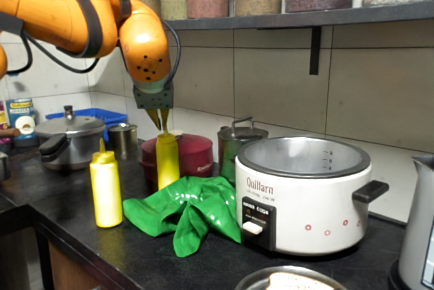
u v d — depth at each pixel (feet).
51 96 5.126
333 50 2.839
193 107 4.102
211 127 3.968
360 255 2.349
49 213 2.975
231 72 3.597
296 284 1.944
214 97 3.836
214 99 3.842
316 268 2.223
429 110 2.489
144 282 2.129
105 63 5.186
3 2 1.617
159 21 2.195
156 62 2.085
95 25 1.815
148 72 2.126
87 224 2.783
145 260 2.326
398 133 2.647
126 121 5.151
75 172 3.820
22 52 4.806
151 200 3.021
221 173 3.163
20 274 3.605
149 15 2.132
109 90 5.278
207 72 3.828
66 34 1.790
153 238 2.565
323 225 2.141
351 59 2.760
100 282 2.462
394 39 2.540
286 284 1.944
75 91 5.332
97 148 3.969
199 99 4.004
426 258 1.811
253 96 3.470
